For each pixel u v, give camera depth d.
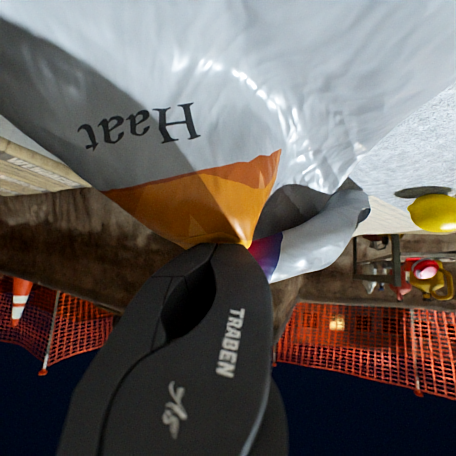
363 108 0.119
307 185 0.201
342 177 0.191
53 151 0.110
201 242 0.152
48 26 0.082
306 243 0.181
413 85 0.093
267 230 0.231
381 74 0.091
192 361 0.068
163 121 0.117
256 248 0.176
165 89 0.113
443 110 0.128
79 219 1.762
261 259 0.171
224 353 0.069
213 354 0.069
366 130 0.139
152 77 0.108
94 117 0.106
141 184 0.119
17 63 0.088
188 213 0.128
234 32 0.092
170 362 0.068
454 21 0.068
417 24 0.069
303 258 0.181
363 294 2.619
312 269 0.203
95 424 0.052
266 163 0.144
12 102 0.097
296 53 0.097
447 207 0.234
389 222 0.433
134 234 1.530
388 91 0.099
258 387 0.058
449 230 0.243
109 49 0.094
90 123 0.106
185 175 0.122
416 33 0.072
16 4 0.076
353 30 0.076
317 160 0.181
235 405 0.055
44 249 2.108
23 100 0.096
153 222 0.134
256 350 0.069
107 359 0.069
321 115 0.142
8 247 2.442
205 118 0.125
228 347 0.071
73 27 0.084
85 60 0.094
